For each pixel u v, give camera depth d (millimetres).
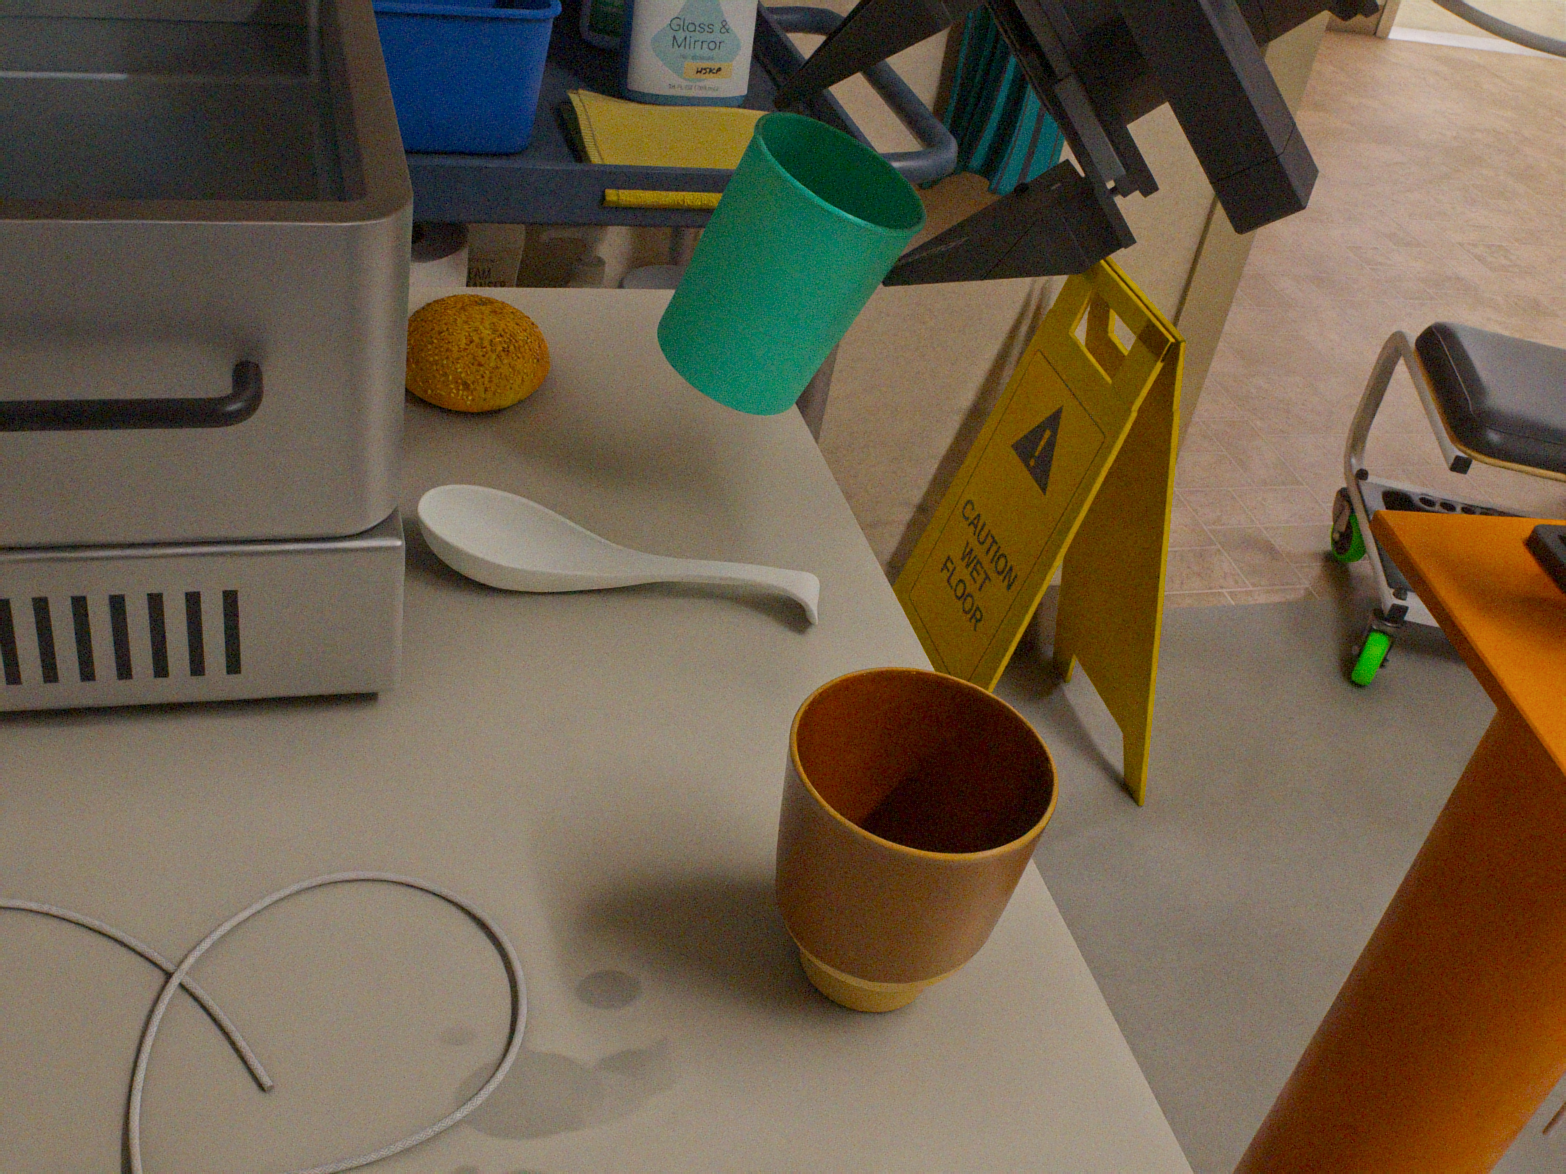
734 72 1257
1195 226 1841
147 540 512
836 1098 480
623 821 558
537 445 735
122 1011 462
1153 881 1860
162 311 466
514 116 1129
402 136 1116
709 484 732
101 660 533
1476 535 803
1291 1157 945
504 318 750
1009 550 1775
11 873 494
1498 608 752
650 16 1217
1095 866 1865
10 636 517
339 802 543
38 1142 423
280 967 485
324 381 495
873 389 1857
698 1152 458
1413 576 773
